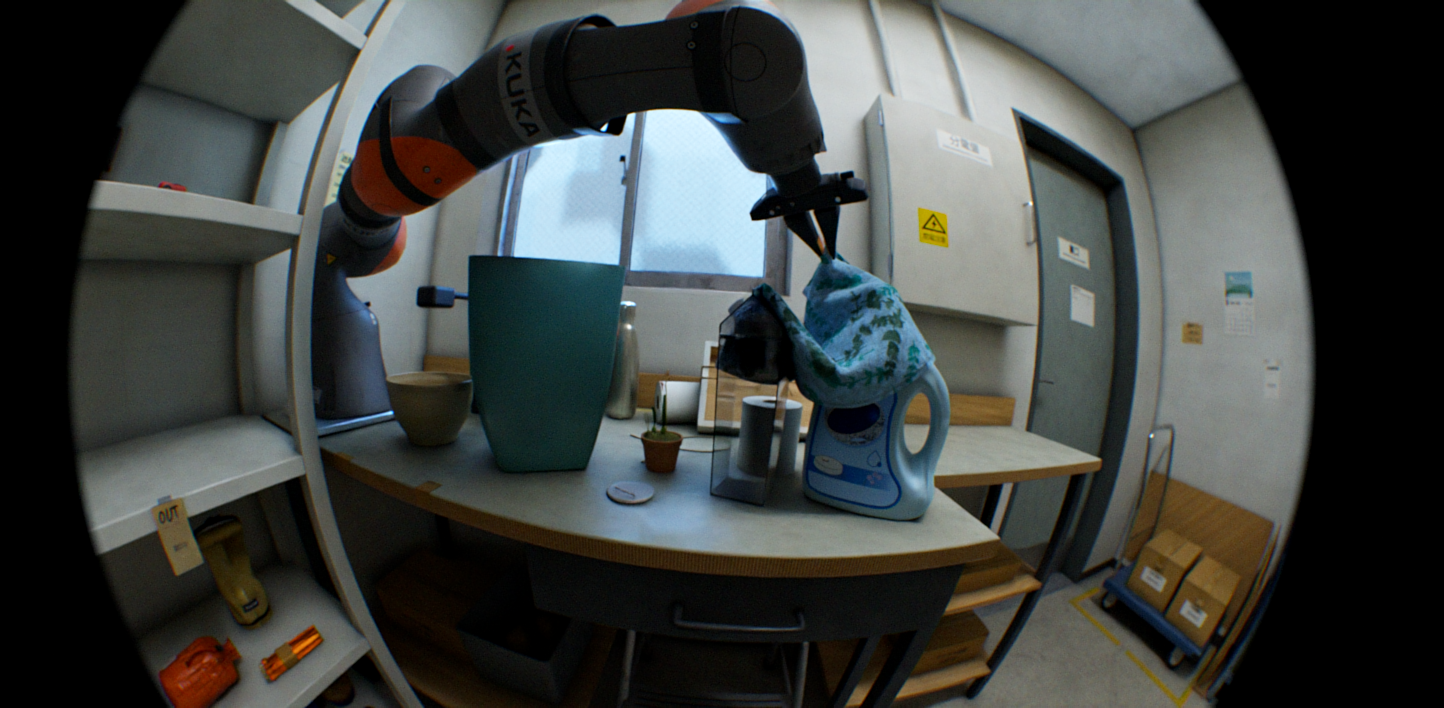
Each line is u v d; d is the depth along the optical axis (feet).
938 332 2.820
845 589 1.024
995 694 1.728
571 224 3.496
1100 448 3.015
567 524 1.089
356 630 1.091
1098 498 2.861
